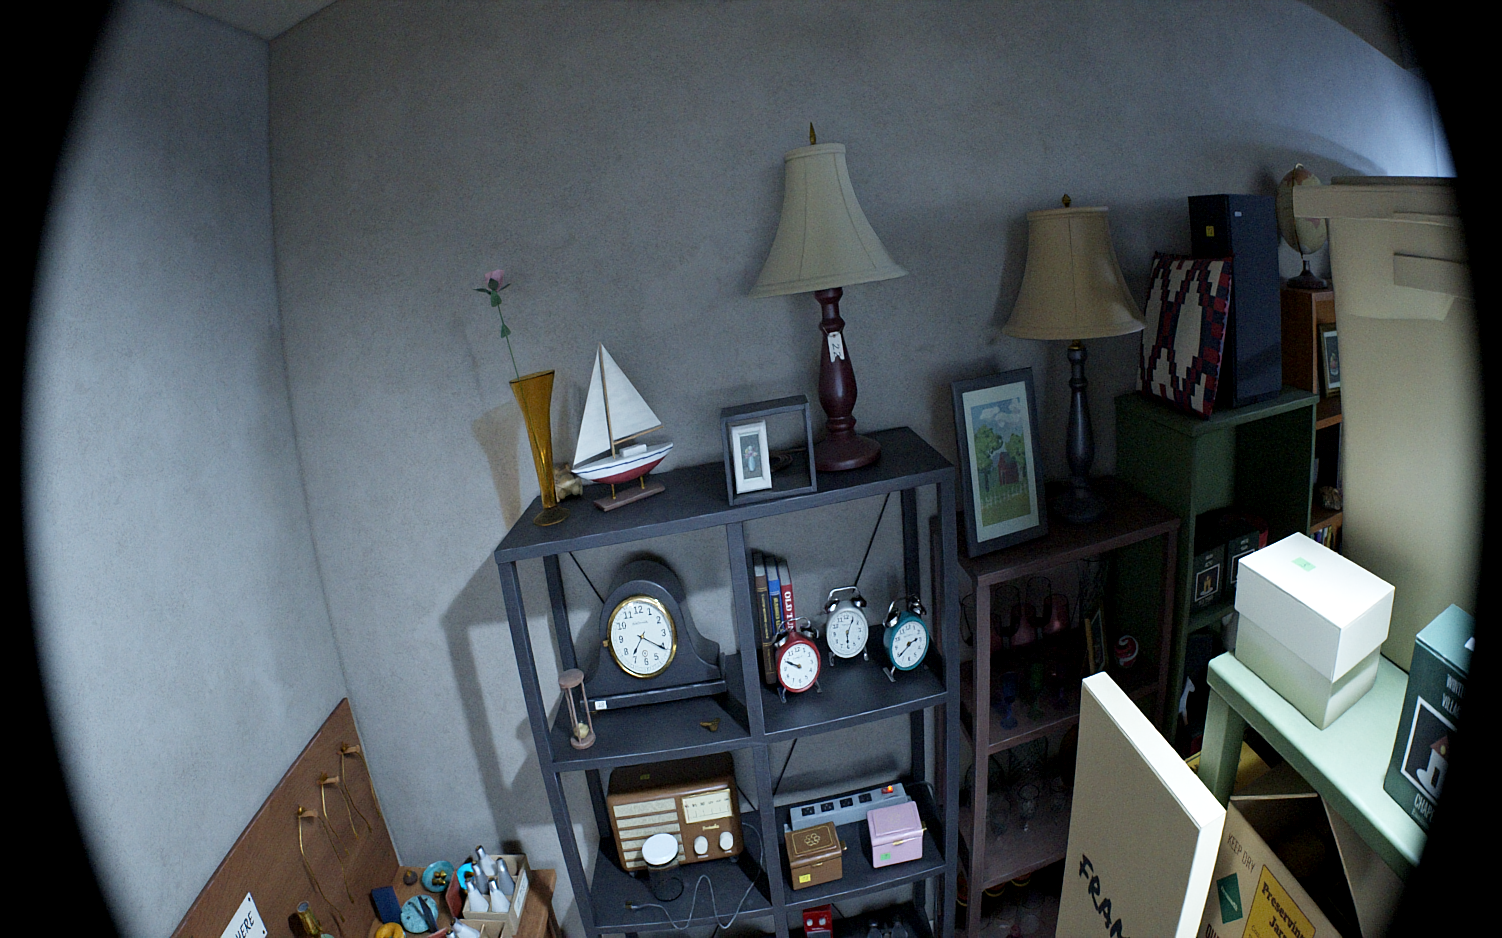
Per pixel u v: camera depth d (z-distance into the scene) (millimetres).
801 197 1260
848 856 1494
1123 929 692
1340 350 511
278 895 1075
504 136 1422
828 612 1478
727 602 1623
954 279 1530
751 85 1438
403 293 1463
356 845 1463
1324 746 413
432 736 1647
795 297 1519
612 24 1396
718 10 1405
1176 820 586
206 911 818
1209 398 1260
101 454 753
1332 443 1490
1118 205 1518
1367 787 344
